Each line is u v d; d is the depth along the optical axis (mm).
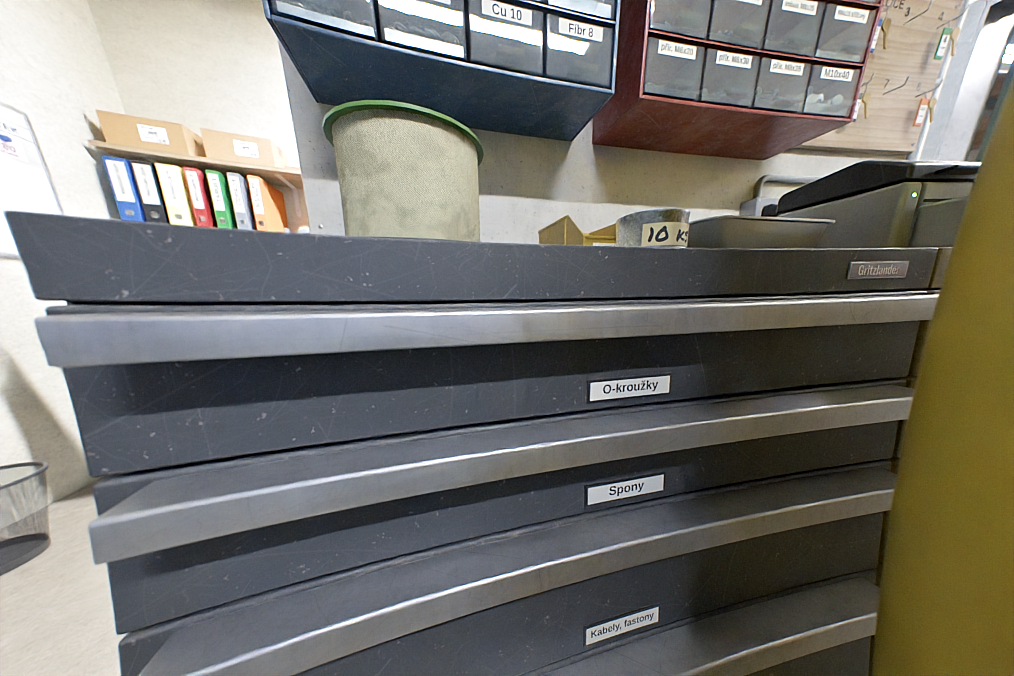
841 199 482
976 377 142
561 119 556
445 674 278
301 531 228
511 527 275
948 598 154
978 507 143
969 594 148
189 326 165
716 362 309
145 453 197
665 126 591
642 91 506
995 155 142
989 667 147
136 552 175
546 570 250
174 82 1902
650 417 280
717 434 278
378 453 222
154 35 1863
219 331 168
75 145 1619
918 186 426
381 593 230
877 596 397
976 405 142
